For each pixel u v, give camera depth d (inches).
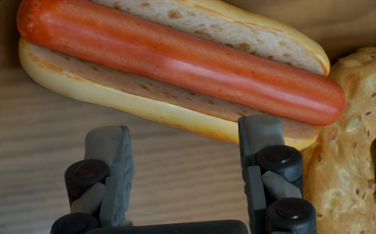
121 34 11.33
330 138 13.61
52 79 11.18
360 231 13.94
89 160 9.95
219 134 12.65
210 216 13.89
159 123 13.33
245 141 10.09
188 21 12.44
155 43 11.64
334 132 13.65
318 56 12.91
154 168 13.35
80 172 9.71
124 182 10.10
